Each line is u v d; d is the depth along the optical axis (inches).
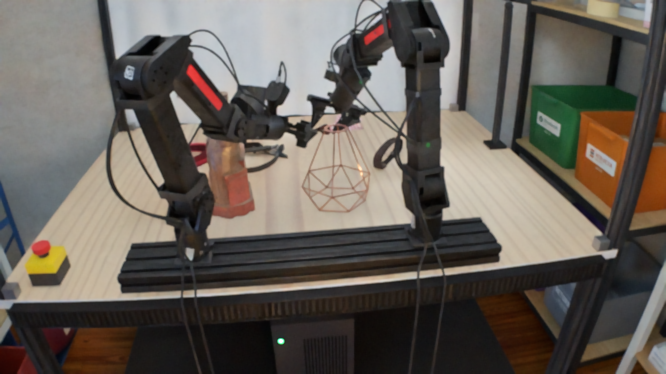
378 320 66.74
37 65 64.11
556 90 73.79
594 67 76.05
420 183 33.73
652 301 54.07
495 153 55.58
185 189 31.31
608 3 51.88
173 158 29.60
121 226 41.77
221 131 34.09
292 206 44.76
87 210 44.56
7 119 67.00
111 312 31.69
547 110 68.87
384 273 34.82
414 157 33.83
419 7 32.55
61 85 66.16
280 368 52.65
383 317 67.28
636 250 71.40
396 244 35.83
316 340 51.17
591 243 37.61
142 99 26.35
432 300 34.52
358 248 35.48
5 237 76.38
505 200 44.95
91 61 65.32
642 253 69.80
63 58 64.37
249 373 58.03
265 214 43.48
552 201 44.52
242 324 66.34
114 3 58.75
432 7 31.80
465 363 58.54
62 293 32.83
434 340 62.67
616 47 72.37
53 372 36.27
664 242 66.25
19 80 64.61
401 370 58.09
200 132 64.01
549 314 71.92
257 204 45.22
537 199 44.97
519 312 79.54
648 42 29.18
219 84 66.31
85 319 31.86
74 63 65.01
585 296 39.13
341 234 37.66
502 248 37.61
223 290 33.62
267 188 48.24
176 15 60.57
